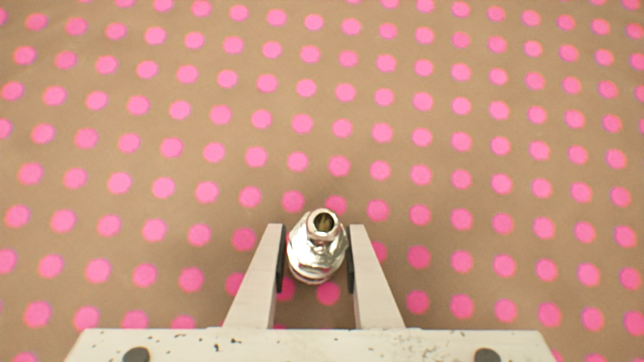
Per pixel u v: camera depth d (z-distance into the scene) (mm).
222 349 115
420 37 272
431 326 221
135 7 265
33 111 241
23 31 255
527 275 232
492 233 238
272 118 249
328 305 221
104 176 232
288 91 255
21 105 241
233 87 253
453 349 116
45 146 235
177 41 260
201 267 222
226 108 249
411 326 221
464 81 265
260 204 234
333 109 253
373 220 235
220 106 249
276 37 265
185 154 239
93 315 212
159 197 231
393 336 120
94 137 239
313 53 264
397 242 233
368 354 114
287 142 245
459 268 231
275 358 113
